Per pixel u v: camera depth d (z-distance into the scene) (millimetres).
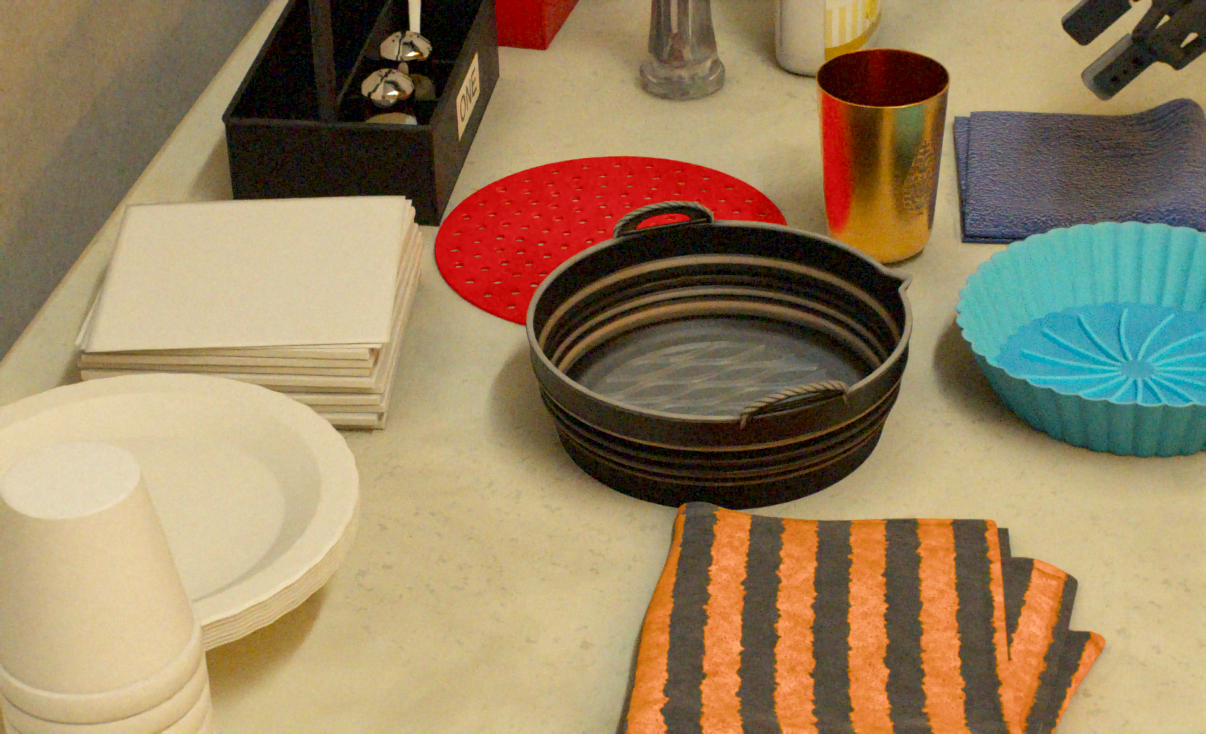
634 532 1451
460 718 1328
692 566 1390
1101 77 1579
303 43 1883
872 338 1554
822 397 1427
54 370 1606
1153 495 1462
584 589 1411
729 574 1385
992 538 1422
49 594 1080
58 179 2037
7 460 1415
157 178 1799
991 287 1587
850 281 1566
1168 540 1428
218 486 1397
